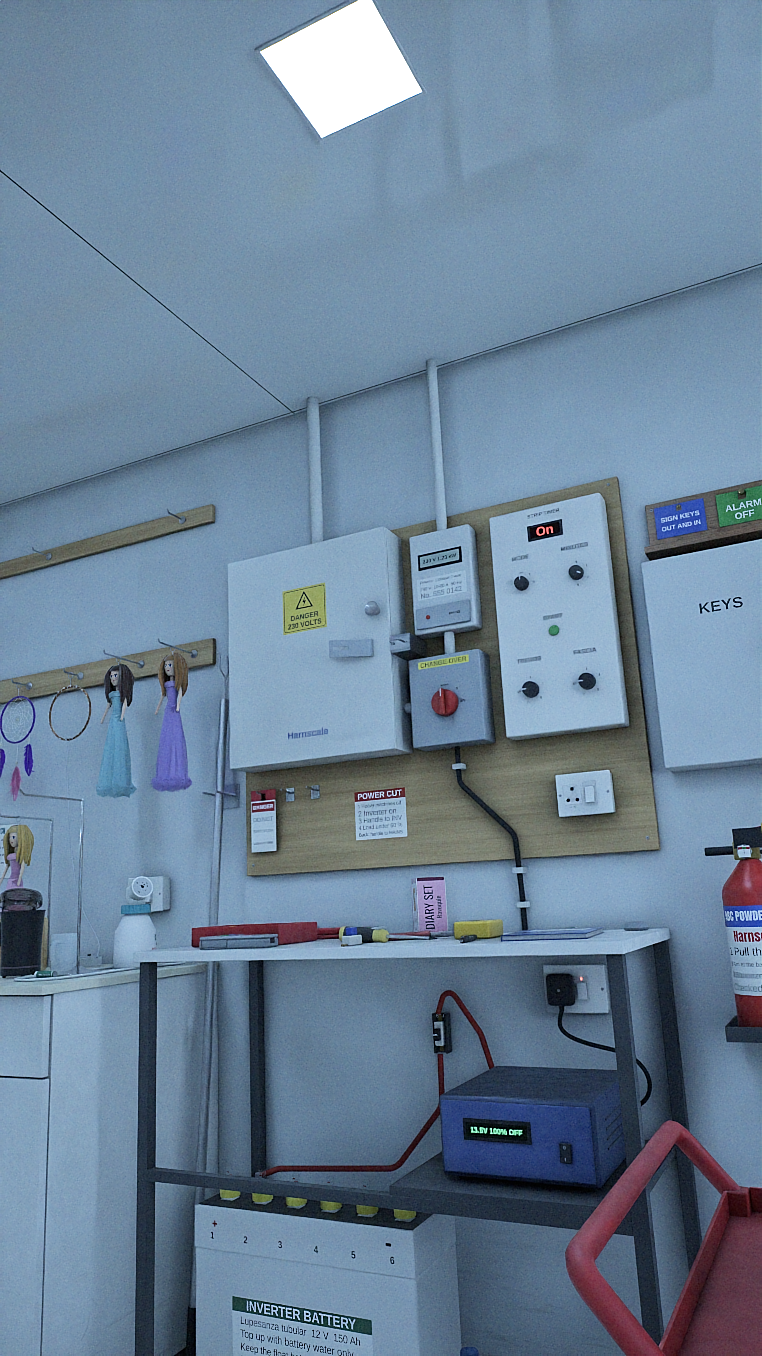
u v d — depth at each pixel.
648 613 1.843
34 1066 1.751
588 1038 1.831
